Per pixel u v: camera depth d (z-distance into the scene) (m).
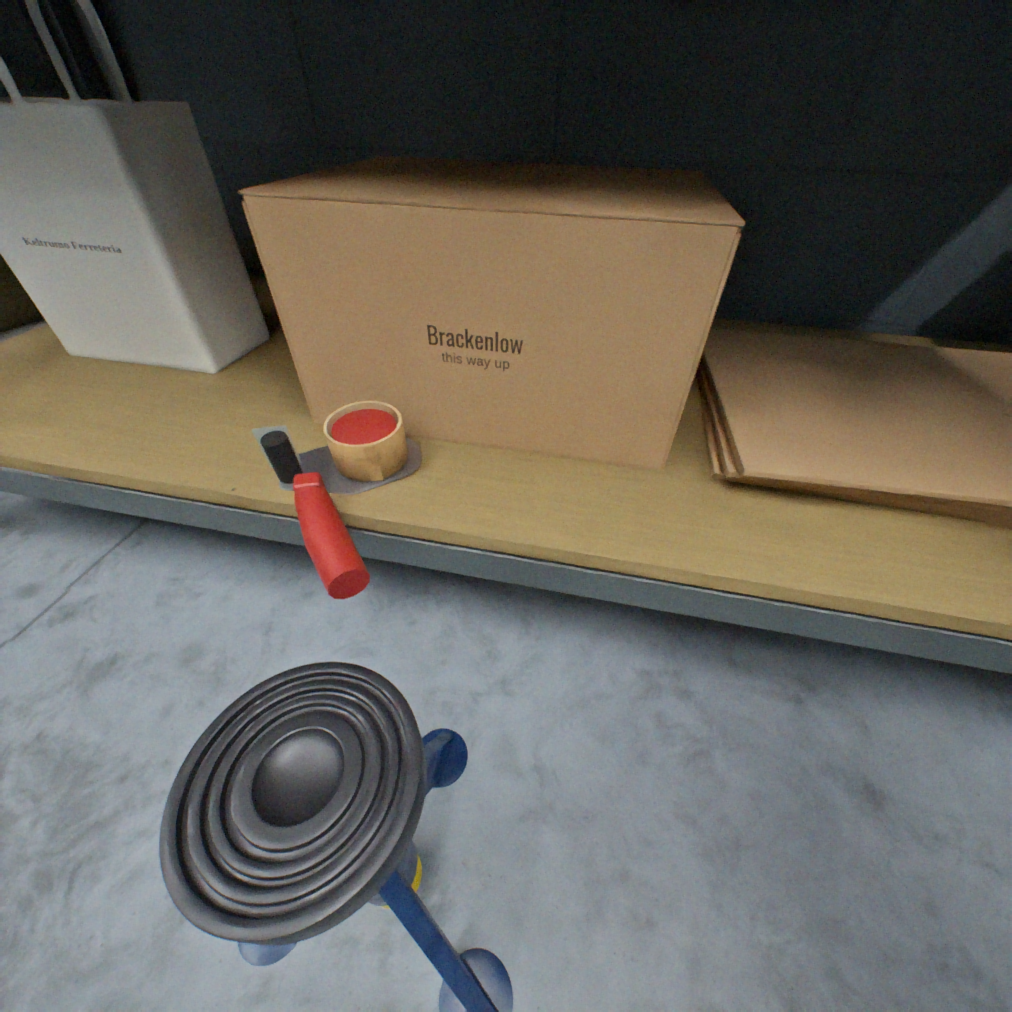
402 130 0.801
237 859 0.180
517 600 0.644
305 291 0.454
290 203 0.401
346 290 0.444
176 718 0.515
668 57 0.674
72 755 0.485
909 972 0.376
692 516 0.457
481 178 0.486
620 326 0.413
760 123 0.701
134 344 0.657
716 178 0.756
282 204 0.403
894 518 0.461
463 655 0.579
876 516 0.463
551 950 0.382
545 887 0.412
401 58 0.737
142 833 0.436
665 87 0.696
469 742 0.502
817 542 0.434
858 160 0.706
